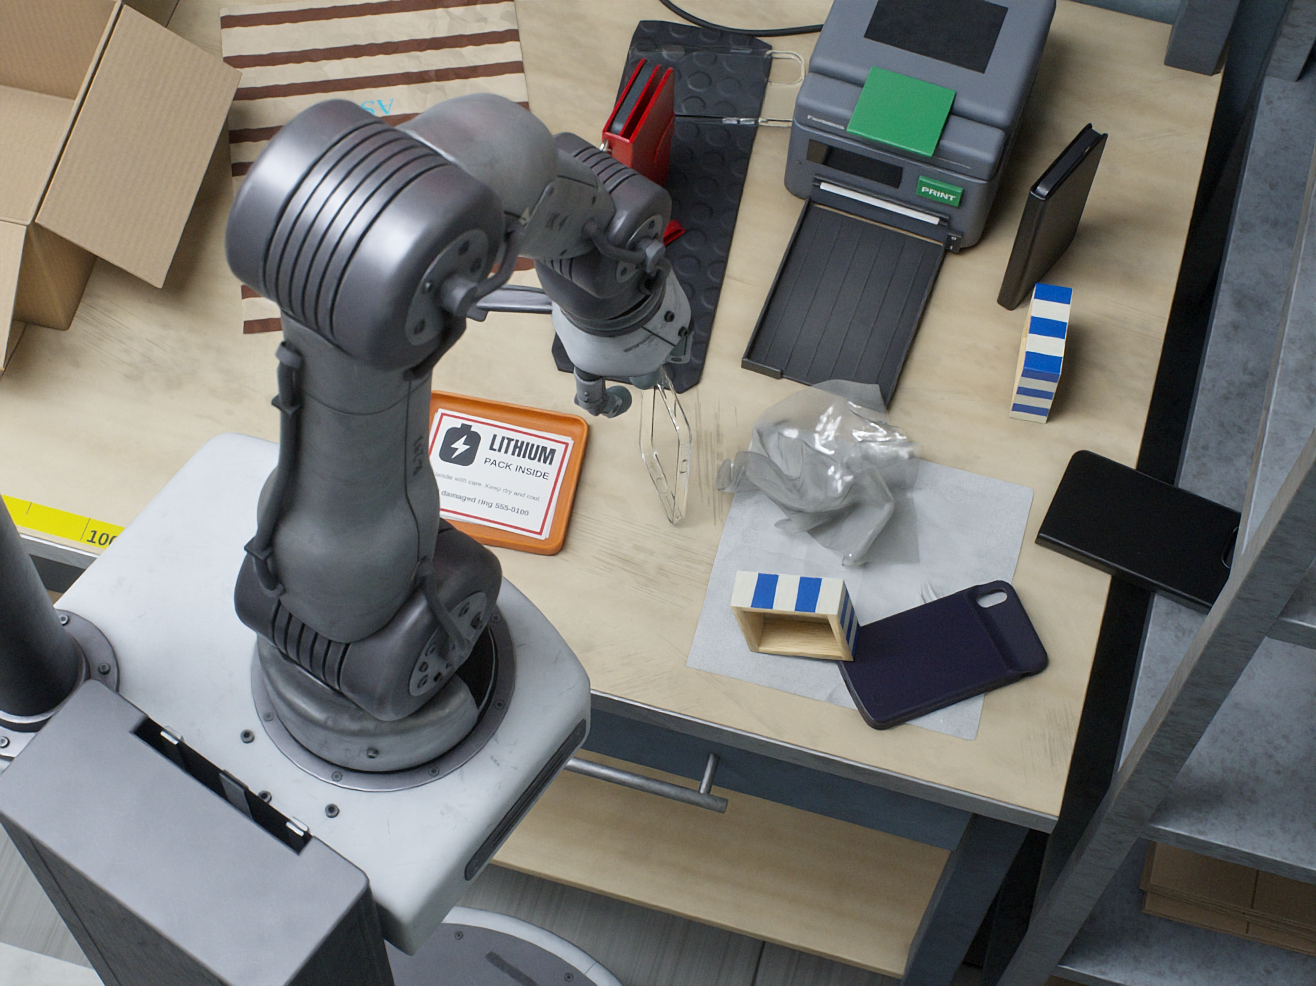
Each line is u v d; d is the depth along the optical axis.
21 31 2.001
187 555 1.376
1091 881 1.938
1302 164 2.080
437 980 2.393
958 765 1.827
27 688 1.278
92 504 1.909
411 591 1.191
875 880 2.431
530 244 1.085
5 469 1.921
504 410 1.946
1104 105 2.103
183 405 1.951
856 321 1.995
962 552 1.906
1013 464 1.943
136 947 1.295
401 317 0.973
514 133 1.039
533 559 1.896
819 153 1.977
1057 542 1.895
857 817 1.964
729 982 2.645
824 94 1.933
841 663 1.845
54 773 1.230
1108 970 2.148
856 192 2.006
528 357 1.978
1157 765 1.705
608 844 2.442
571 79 2.103
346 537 1.123
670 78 1.915
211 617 1.359
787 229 2.039
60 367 1.964
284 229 0.968
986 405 1.967
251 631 1.356
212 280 2.004
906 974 2.353
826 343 1.985
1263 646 1.877
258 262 0.982
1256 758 1.835
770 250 2.029
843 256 2.023
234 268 0.996
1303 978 2.148
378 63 2.105
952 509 1.923
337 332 0.980
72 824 1.218
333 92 2.090
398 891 1.291
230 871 1.209
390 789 1.314
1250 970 2.150
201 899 1.202
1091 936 2.161
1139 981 2.144
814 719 1.841
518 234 1.036
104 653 1.340
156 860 1.210
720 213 2.039
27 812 1.220
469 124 1.032
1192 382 2.418
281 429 1.077
